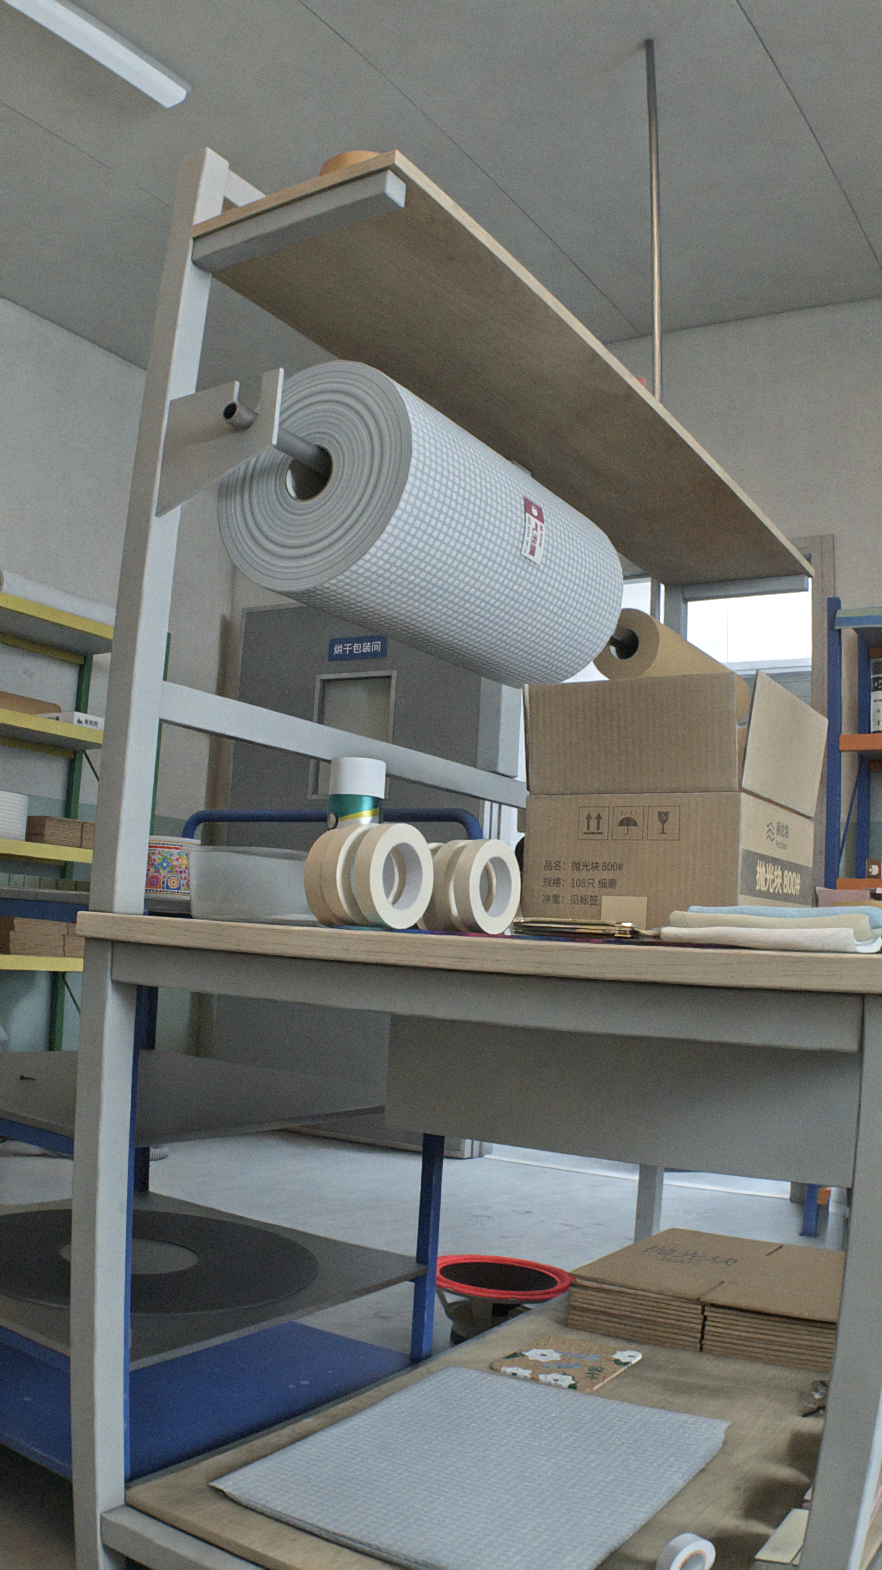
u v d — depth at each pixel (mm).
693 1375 1536
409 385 1572
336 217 1121
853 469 3716
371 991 954
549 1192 3613
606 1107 936
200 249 1207
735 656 5567
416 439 1152
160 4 2511
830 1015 756
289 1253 1706
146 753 1166
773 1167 856
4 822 3612
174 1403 1443
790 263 3586
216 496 5045
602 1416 1343
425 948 915
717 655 5618
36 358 4196
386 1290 2492
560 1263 2781
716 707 1137
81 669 4389
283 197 1144
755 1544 1015
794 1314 1560
